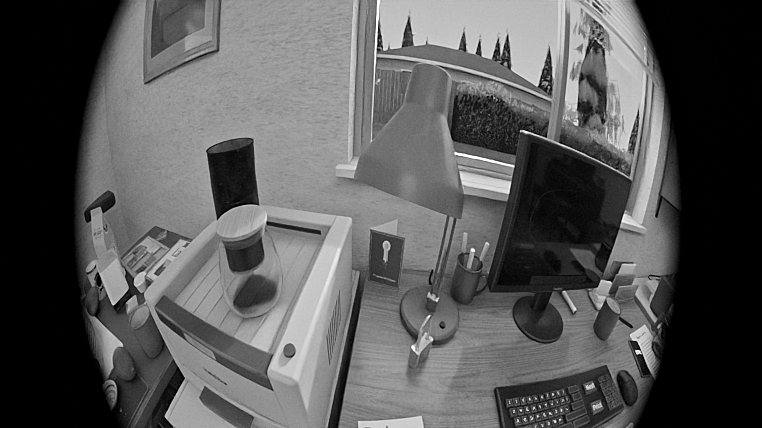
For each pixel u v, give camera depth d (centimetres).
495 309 58.2
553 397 32.5
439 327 51.2
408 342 49.9
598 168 35.0
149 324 33.2
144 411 22.9
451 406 37.3
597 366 36.0
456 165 22.4
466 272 56.4
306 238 52.0
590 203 38.2
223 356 23.3
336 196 67.6
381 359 46.0
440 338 49.1
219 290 35.1
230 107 60.6
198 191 73.3
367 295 61.3
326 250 42.7
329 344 37.9
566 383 34.5
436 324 51.9
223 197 33.5
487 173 68.3
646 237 55.6
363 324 53.4
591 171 35.6
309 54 54.0
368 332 51.6
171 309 25.7
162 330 26.6
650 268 60.5
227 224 29.1
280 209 54.5
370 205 67.4
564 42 48.6
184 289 32.8
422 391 40.2
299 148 63.6
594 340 43.1
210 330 25.5
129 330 34.7
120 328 33.0
